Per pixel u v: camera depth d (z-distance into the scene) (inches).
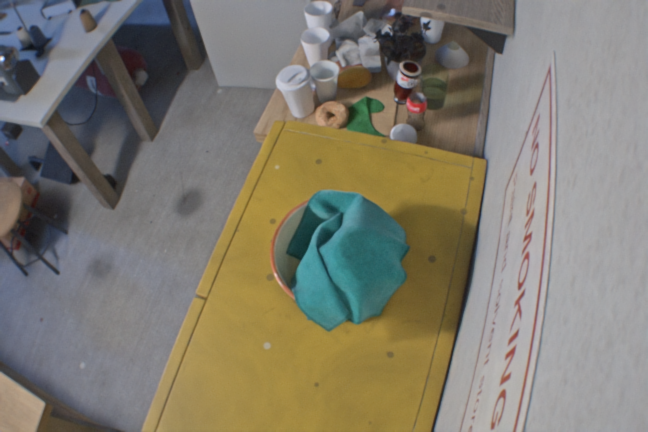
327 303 27.99
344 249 28.06
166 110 104.15
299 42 90.63
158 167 95.80
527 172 17.55
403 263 33.22
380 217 30.74
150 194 92.48
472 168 36.78
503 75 37.23
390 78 54.27
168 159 96.62
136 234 88.00
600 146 8.97
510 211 20.09
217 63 99.76
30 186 91.58
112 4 78.80
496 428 11.83
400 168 37.22
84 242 88.06
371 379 29.35
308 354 30.49
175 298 80.77
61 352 76.39
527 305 12.67
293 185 37.16
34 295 82.70
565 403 7.52
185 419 28.63
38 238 89.56
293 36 89.47
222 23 89.09
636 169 6.73
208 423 28.45
